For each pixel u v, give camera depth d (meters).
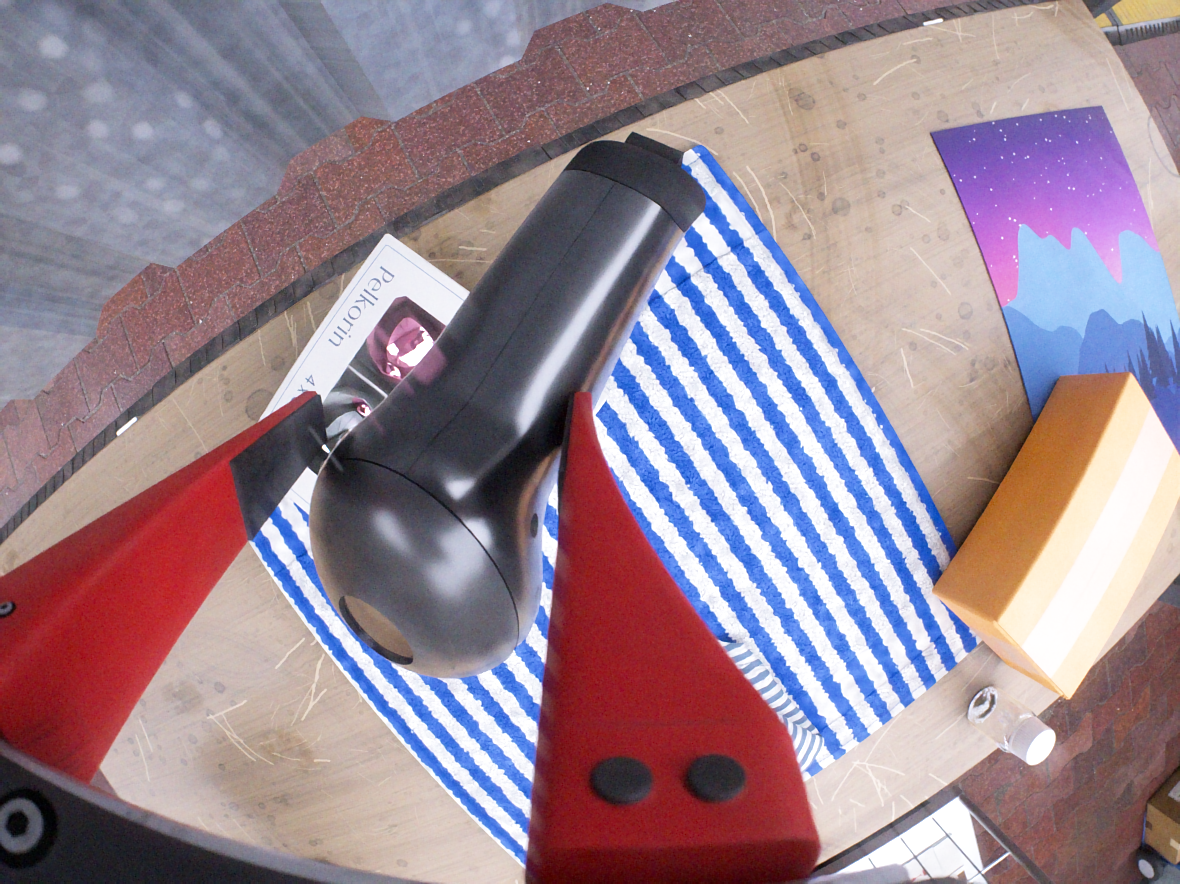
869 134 0.399
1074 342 0.410
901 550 0.409
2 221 0.171
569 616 0.062
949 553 0.411
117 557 0.067
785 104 0.396
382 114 0.292
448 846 0.413
